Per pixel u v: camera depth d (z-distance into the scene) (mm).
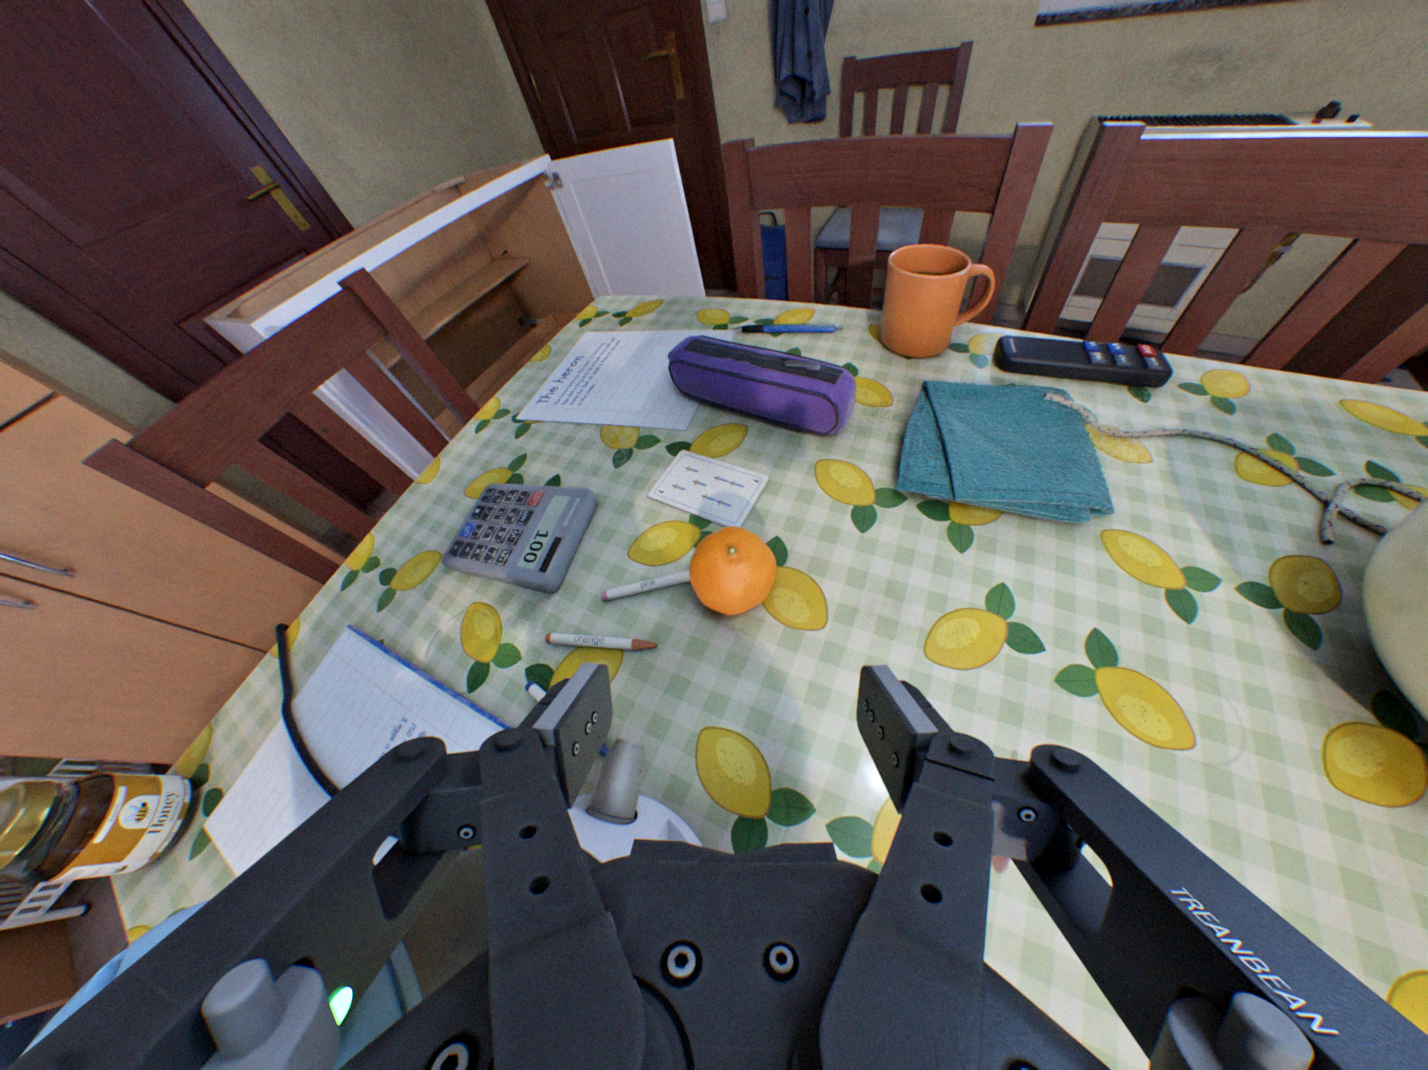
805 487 348
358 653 323
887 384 404
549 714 88
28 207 735
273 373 459
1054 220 1245
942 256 380
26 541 672
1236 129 829
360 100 1206
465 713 277
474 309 1692
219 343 1103
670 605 309
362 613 357
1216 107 902
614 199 1219
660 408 439
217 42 890
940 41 1046
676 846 55
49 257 777
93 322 852
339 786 258
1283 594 224
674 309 570
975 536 294
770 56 1239
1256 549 243
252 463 457
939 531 302
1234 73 844
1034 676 233
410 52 1278
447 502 423
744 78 1321
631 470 395
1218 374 339
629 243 1341
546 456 432
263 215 1104
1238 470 280
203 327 1059
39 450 664
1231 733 191
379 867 63
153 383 979
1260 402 312
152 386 979
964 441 319
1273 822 167
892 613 275
